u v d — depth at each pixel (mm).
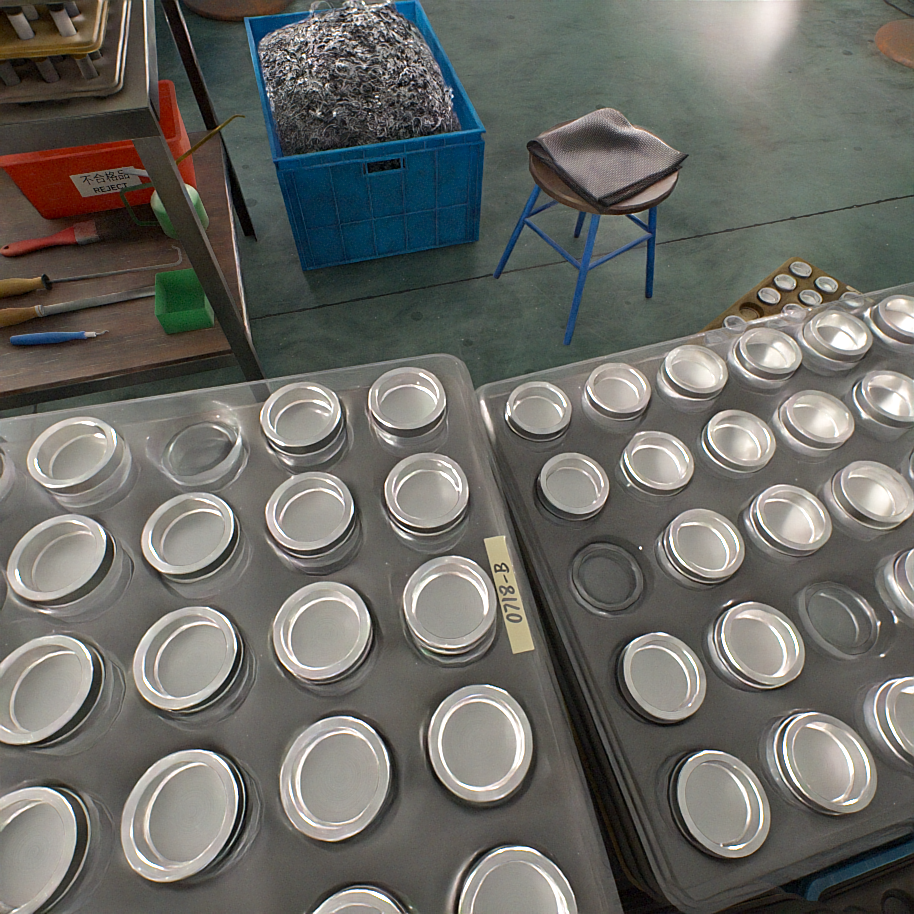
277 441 286
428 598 259
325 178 1265
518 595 253
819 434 366
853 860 681
